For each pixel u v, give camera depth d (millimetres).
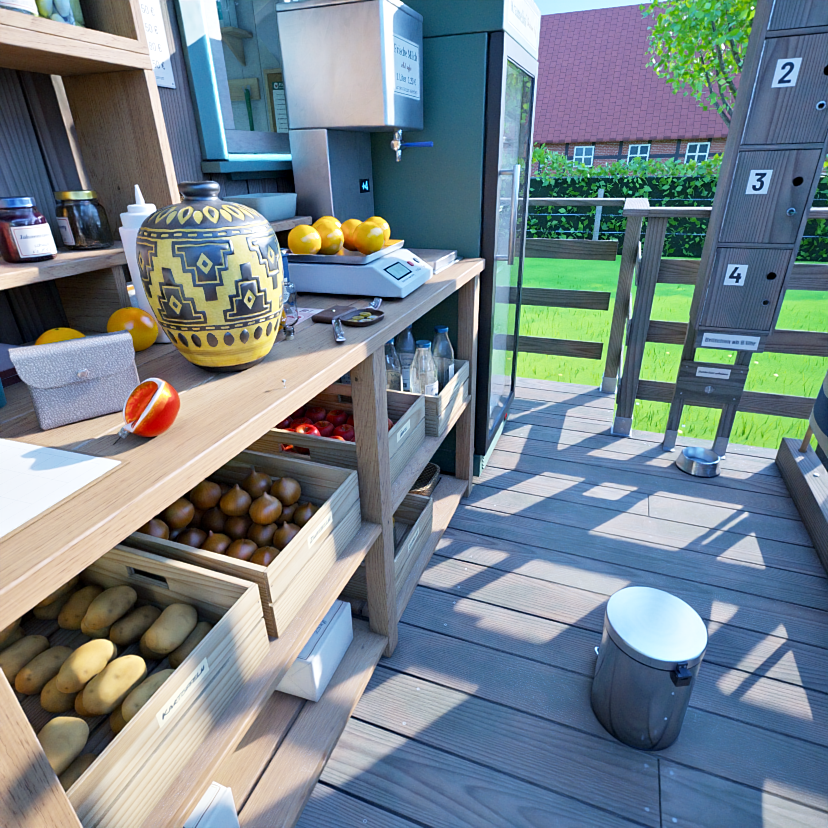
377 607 1329
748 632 1453
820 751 1166
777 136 1652
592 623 1488
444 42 1533
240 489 1112
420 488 1820
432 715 1252
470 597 1583
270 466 1205
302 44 1345
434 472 1957
